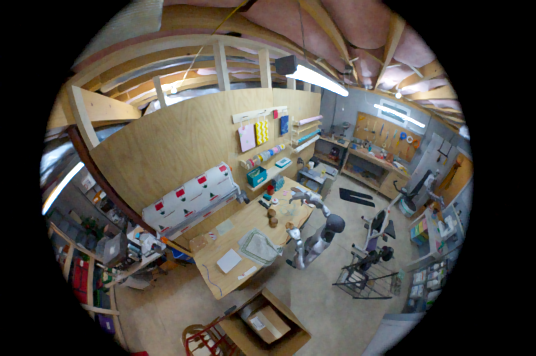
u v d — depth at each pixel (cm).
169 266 116.1
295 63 22.3
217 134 68.6
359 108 185.0
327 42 39.4
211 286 61.5
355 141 227.5
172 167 57.0
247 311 60.8
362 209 180.8
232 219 112.0
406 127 105.8
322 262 128.6
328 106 248.0
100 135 47.6
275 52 62.6
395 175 141.3
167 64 48.2
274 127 101.5
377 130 172.5
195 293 103.4
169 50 34.9
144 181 46.7
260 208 119.9
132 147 35.7
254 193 127.2
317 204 84.5
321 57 71.1
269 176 115.0
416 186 102.8
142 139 38.4
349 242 140.0
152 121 38.5
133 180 41.3
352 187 232.8
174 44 25.1
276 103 88.7
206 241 89.3
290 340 29.5
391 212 149.9
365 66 55.7
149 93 96.4
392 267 73.3
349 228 159.2
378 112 151.1
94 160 20.4
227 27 27.2
